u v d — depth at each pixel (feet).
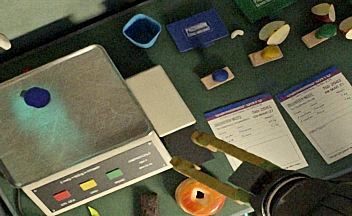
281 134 3.126
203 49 3.155
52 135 2.882
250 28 3.140
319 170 3.123
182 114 2.919
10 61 3.224
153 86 2.926
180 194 3.045
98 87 2.867
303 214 1.317
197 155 3.033
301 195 1.350
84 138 2.872
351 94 3.103
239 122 3.139
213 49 3.152
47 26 2.997
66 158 2.878
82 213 3.199
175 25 3.109
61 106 2.878
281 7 3.076
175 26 3.109
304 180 1.382
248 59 3.141
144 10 3.172
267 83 3.136
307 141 3.126
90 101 2.869
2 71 3.220
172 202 3.170
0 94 2.895
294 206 1.339
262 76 3.138
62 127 2.878
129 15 3.177
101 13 3.204
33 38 3.130
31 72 2.865
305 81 3.116
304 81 3.116
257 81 3.139
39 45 3.358
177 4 3.162
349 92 3.104
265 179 1.431
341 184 1.264
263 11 3.082
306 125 3.118
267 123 3.130
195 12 3.156
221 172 3.154
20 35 2.952
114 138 2.864
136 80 2.931
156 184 3.175
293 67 3.128
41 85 2.883
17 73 3.215
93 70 2.868
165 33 3.166
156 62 3.170
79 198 3.050
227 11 3.146
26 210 3.217
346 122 3.106
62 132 2.879
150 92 2.927
